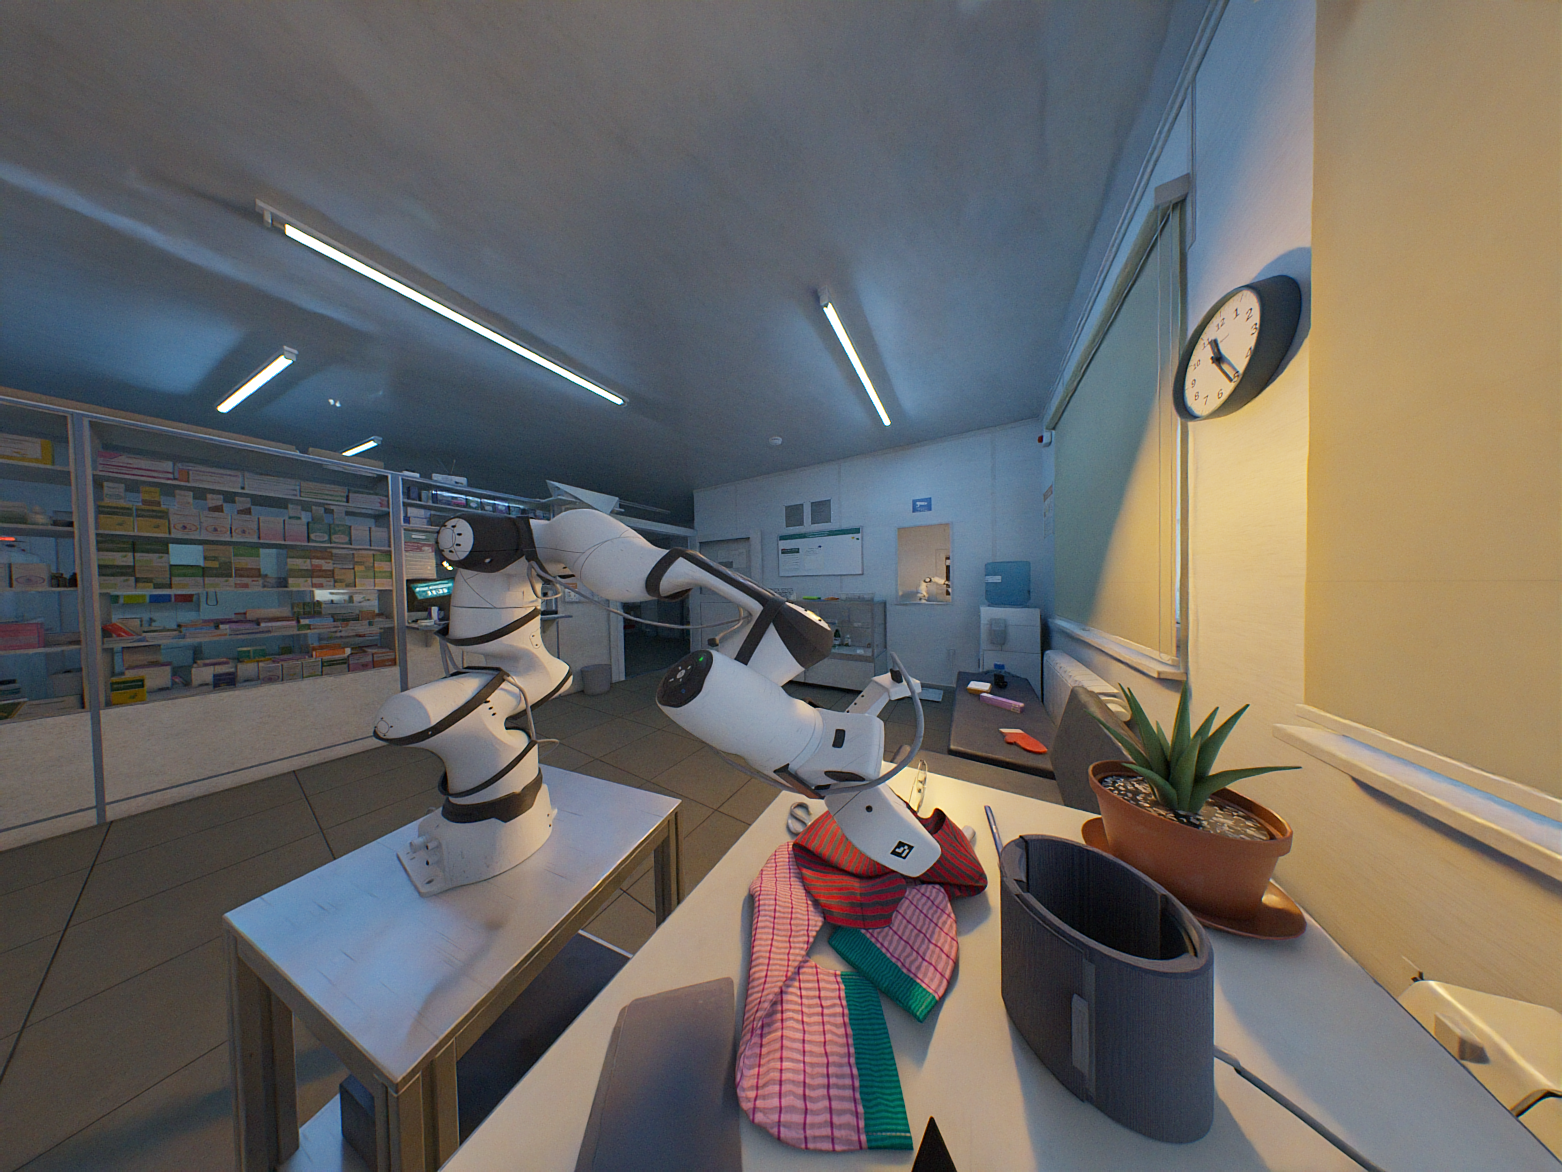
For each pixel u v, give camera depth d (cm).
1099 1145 19.3
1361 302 42.6
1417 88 37.2
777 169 93.5
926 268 123.5
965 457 260.6
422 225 106.7
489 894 45.4
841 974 27.7
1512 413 30.8
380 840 55.5
